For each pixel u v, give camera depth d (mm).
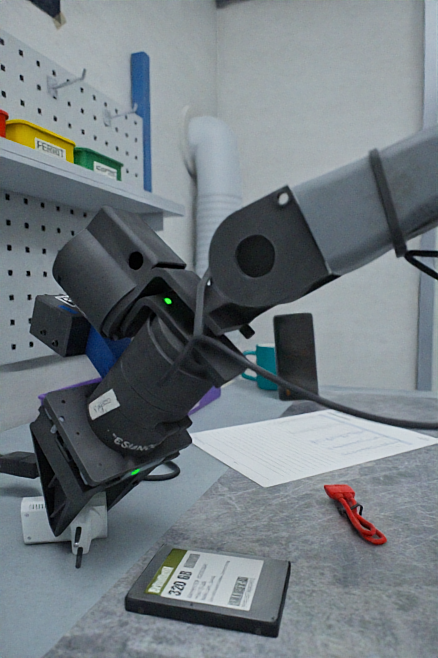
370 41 1409
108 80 1011
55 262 315
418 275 1413
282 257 261
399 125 1399
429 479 514
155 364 291
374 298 1464
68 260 309
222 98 1589
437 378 1416
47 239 800
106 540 398
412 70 1374
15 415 788
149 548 385
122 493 401
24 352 757
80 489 319
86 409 340
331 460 574
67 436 315
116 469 320
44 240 793
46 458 364
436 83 1328
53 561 366
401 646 273
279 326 882
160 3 1214
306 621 295
